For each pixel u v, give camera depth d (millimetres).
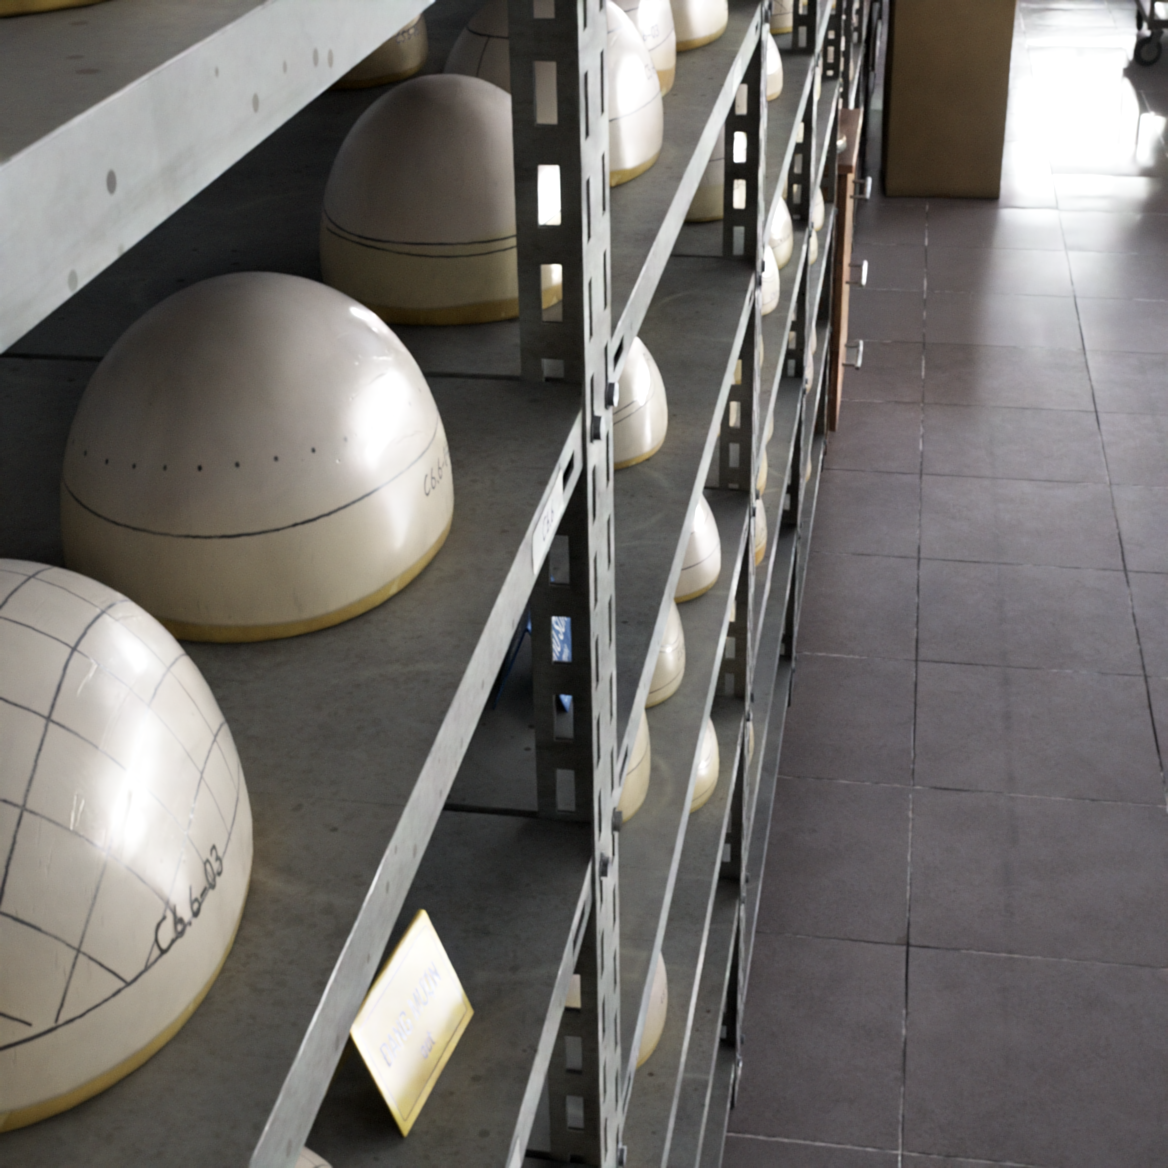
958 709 3351
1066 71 7744
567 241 906
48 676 499
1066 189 6221
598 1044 1100
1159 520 4009
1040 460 4296
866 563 3860
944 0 5840
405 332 1010
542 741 1048
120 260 1133
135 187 365
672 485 1468
